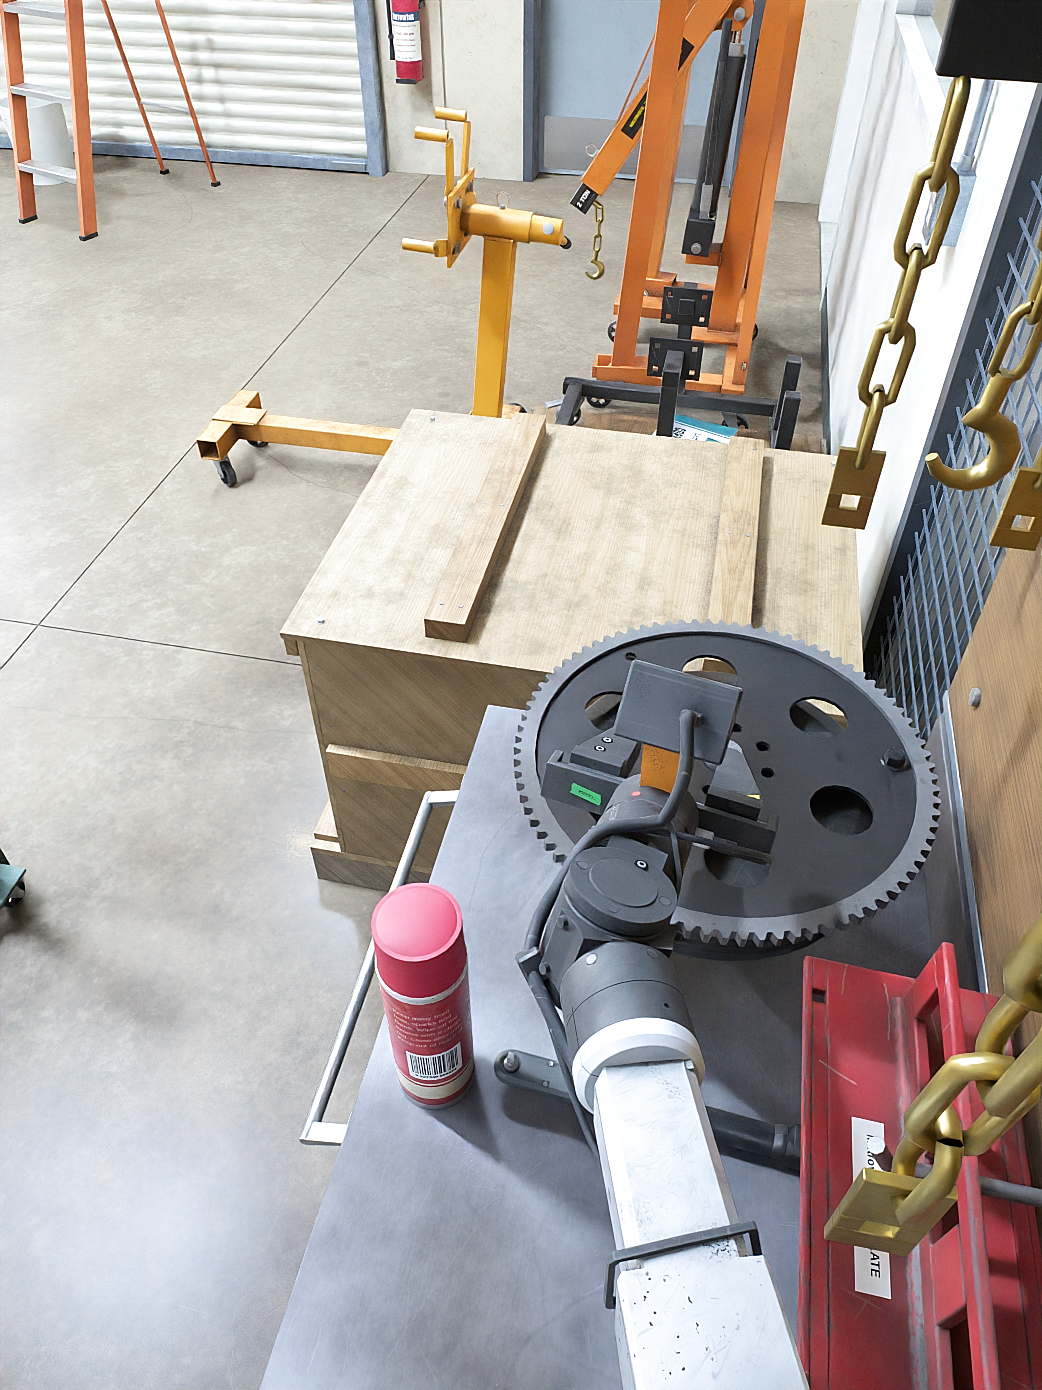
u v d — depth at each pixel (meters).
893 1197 0.345
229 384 3.497
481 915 0.958
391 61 4.835
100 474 3.074
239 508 2.943
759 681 0.912
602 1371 0.691
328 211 4.757
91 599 2.634
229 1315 1.446
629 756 0.665
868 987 0.689
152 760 2.226
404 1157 0.795
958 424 1.610
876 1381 0.523
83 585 2.677
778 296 4.071
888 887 0.745
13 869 1.911
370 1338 0.704
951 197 0.565
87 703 2.354
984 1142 0.302
